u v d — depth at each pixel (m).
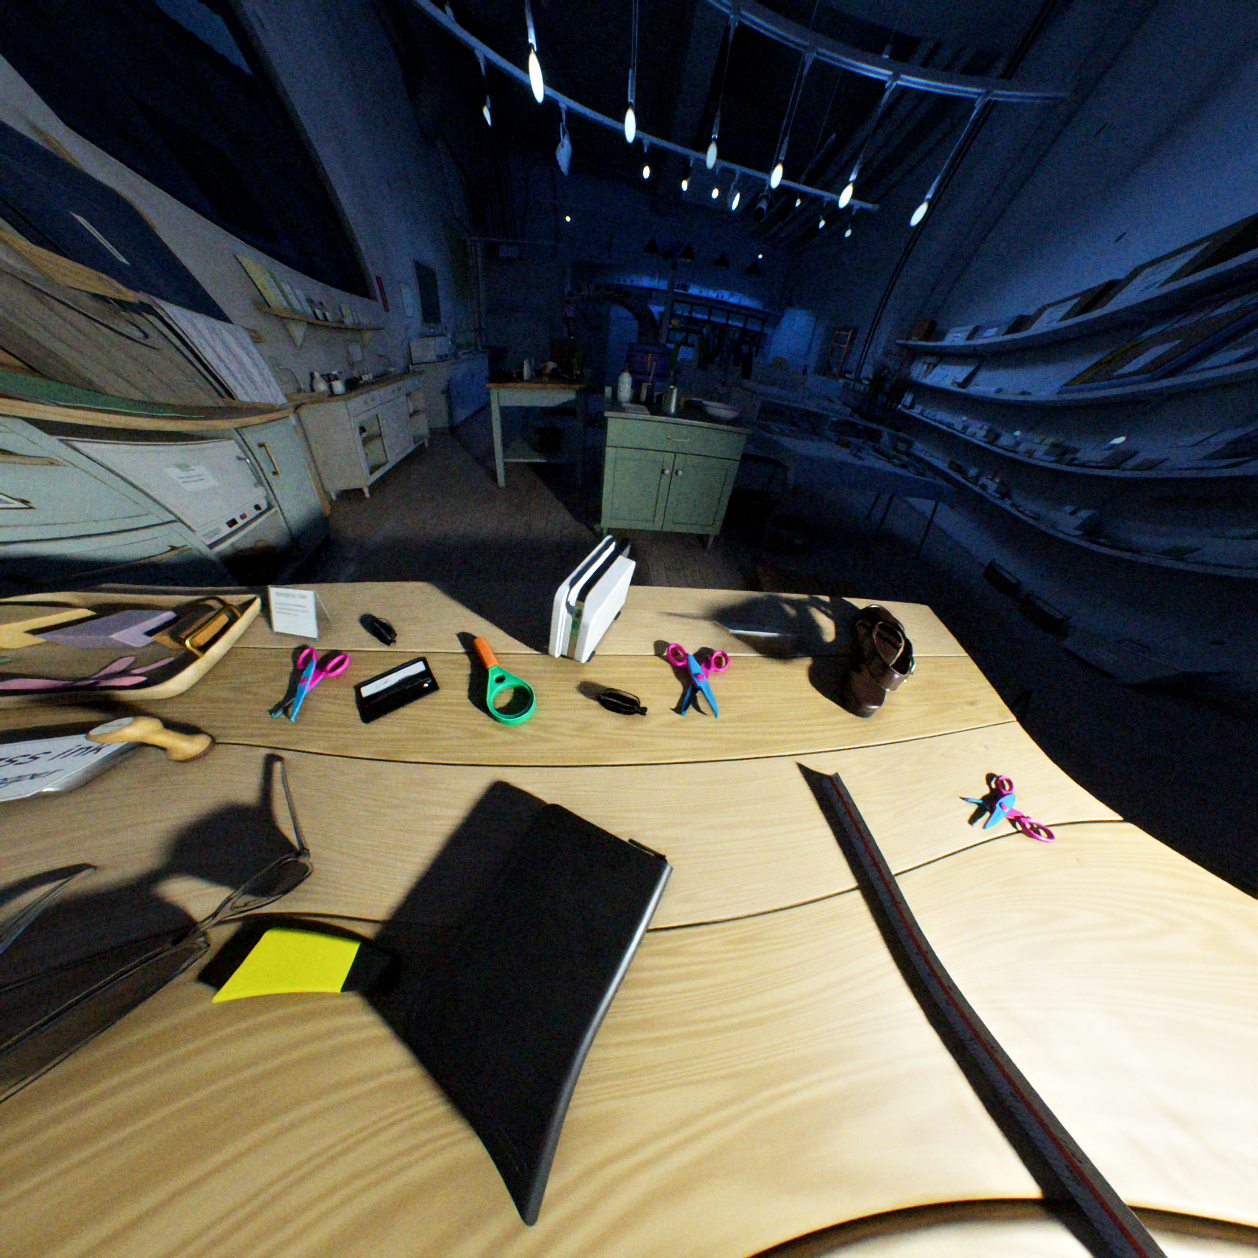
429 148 3.030
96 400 0.923
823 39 1.728
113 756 0.289
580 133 3.692
